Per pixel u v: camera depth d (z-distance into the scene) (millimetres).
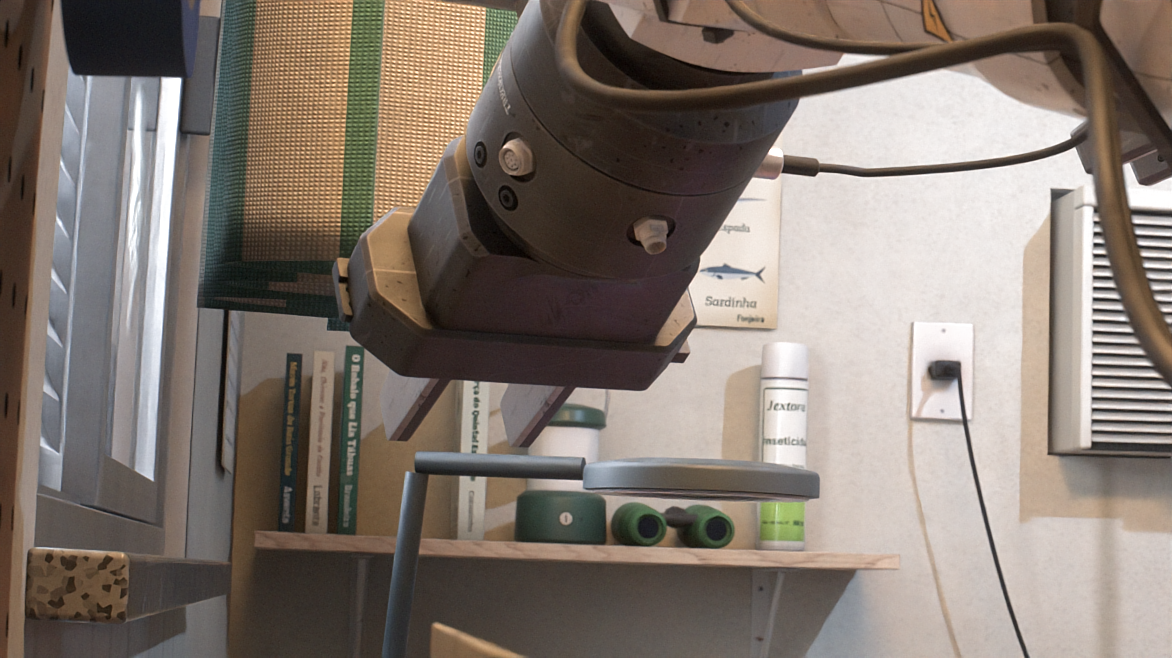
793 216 2958
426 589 2742
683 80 701
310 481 2572
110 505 1291
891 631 2897
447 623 2742
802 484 1330
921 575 2921
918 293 2987
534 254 750
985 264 3020
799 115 2984
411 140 979
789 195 2962
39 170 730
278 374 2737
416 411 815
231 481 2554
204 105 1718
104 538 1195
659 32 679
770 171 774
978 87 3061
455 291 753
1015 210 3045
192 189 1748
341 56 926
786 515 2802
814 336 2938
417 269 773
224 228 922
